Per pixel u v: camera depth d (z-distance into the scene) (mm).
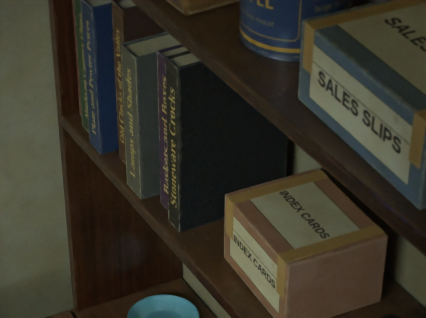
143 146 1657
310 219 1487
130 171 1711
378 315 1496
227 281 1559
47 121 2217
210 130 1569
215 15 1438
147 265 2136
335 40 1193
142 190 1698
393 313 1498
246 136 1601
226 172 1620
